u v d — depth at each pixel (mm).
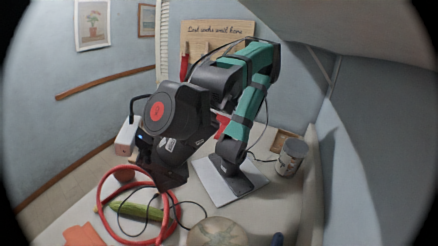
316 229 246
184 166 276
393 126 141
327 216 261
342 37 173
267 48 330
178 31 799
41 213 663
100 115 1554
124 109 1892
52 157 1001
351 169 244
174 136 181
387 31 66
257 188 450
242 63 249
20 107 587
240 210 384
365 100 249
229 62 254
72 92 1119
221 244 198
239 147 385
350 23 99
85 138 1409
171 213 354
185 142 239
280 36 457
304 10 117
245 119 396
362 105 260
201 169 497
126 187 385
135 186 407
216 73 224
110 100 1639
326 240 211
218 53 747
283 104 731
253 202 408
